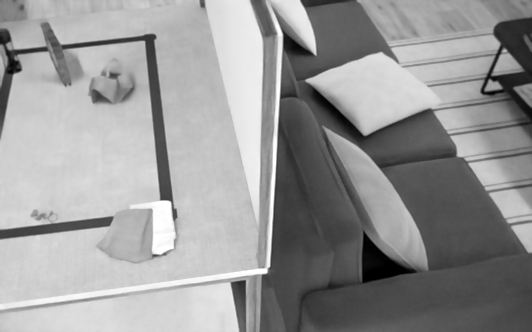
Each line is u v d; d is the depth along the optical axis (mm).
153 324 1910
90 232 1364
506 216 2453
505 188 2560
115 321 1922
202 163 1508
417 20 3504
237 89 1403
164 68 1796
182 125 1612
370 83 2209
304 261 1447
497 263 1548
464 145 2752
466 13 3538
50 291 1257
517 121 2854
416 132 2190
